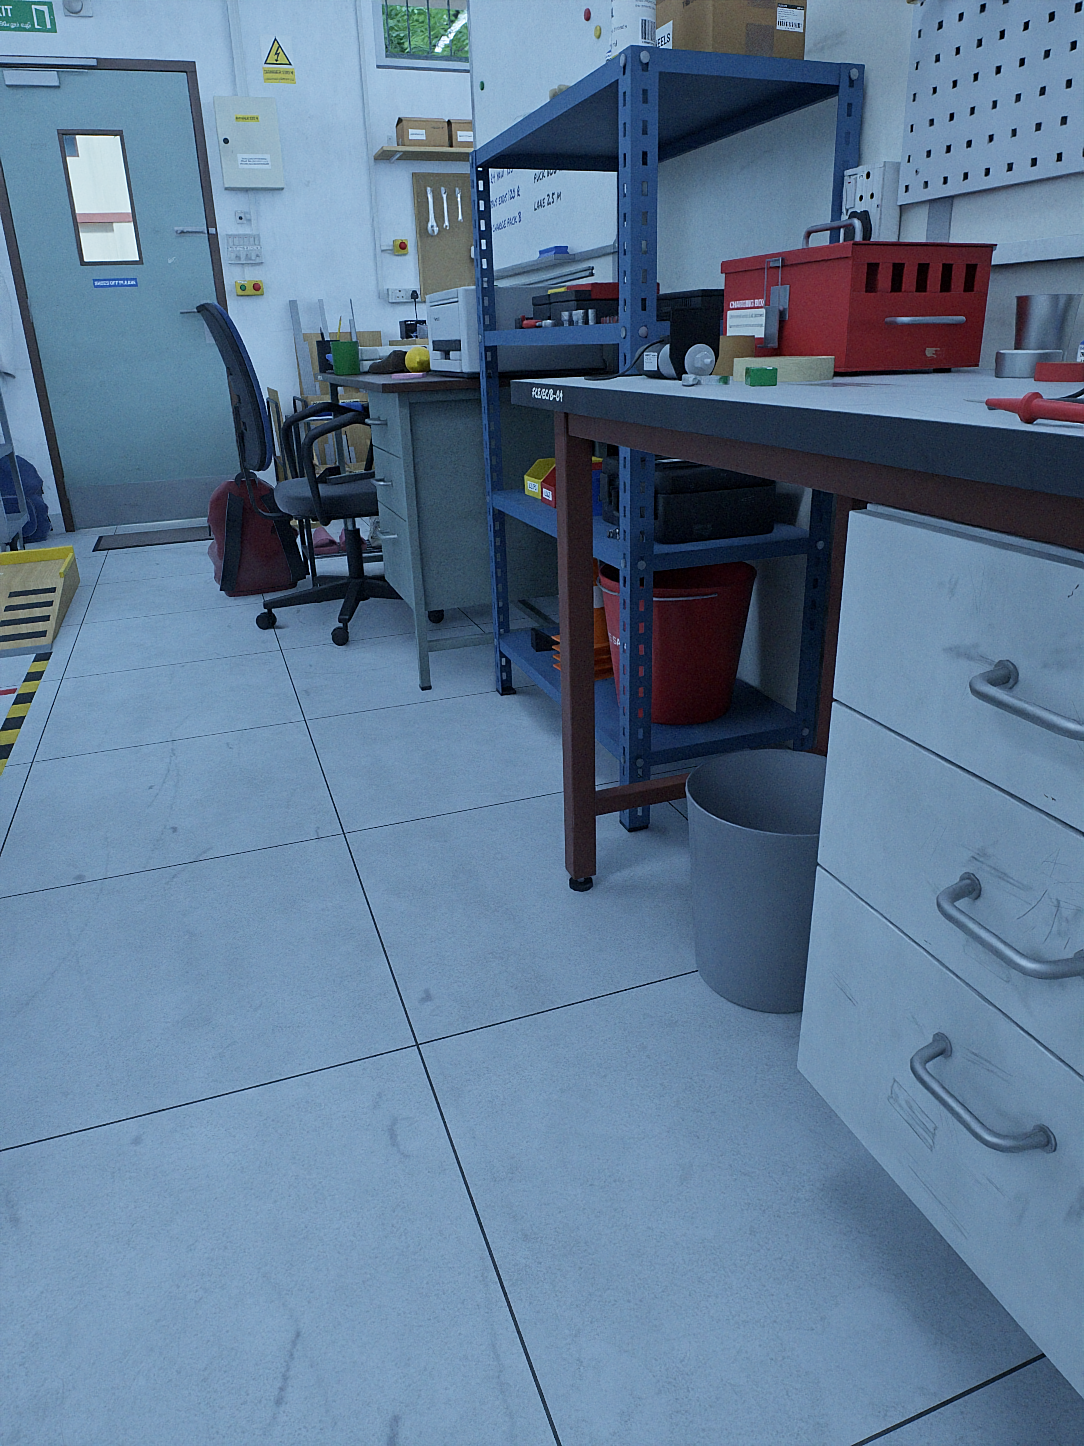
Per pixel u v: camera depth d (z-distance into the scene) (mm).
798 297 1133
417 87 4576
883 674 687
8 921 1480
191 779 1954
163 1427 767
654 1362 810
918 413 596
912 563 640
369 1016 1249
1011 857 596
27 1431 764
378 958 1367
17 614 3049
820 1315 844
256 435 2593
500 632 2433
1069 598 524
